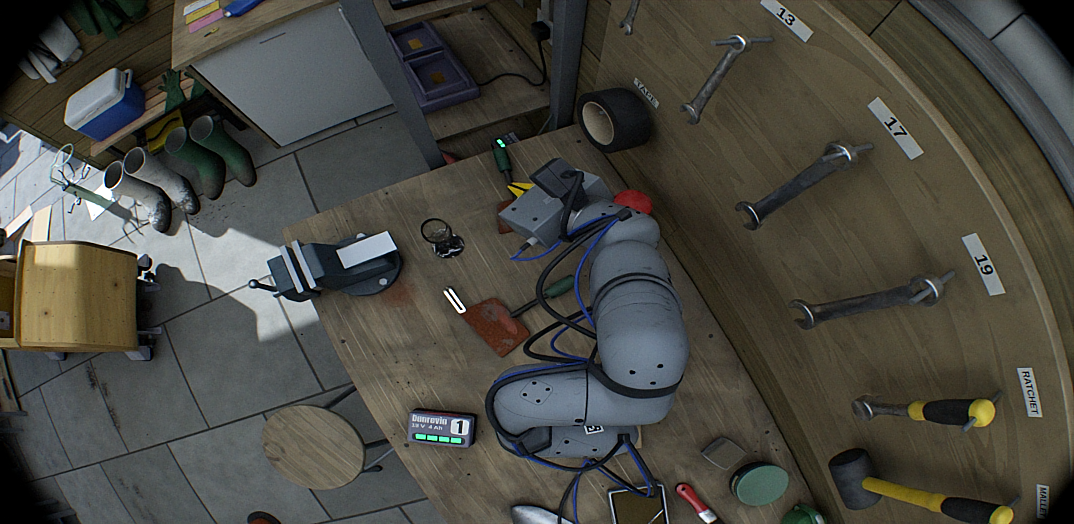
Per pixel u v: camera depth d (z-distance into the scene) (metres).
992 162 0.247
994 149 0.239
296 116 1.804
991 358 0.303
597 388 0.483
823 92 0.356
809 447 0.817
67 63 1.193
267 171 2.000
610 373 0.454
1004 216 0.249
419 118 0.854
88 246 1.378
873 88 0.300
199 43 1.146
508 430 0.525
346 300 0.977
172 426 1.744
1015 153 0.222
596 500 0.893
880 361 0.477
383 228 1.009
